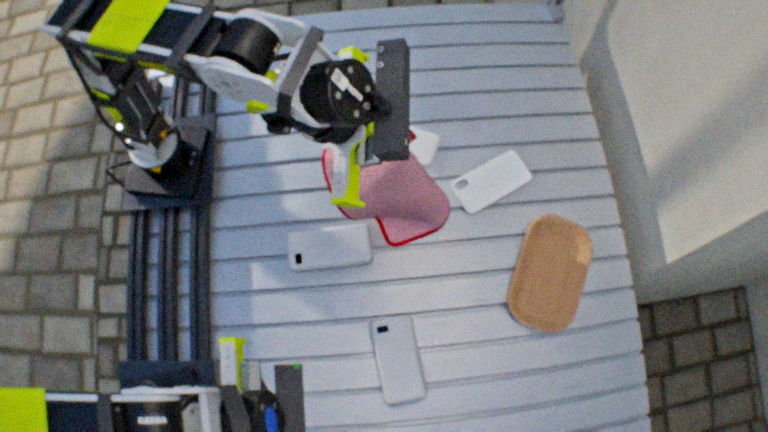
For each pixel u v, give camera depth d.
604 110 1.139
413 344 0.820
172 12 0.457
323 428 0.810
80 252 1.711
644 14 0.875
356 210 0.802
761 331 1.505
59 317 1.636
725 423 1.460
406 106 0.492
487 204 0.908
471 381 0.831
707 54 0.693
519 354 0.832
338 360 0.836
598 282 0.868
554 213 0.911
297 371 0.507
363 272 0.883
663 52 0.833
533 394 0.809
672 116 0.838
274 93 0.427
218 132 0.977
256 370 0.580
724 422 1.460
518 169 0.930
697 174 0.774
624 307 0.852
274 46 0.449
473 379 0.832
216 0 2.074
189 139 0.916
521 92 0.994
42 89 1.972
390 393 0.794
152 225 0.917
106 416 0.371
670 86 0.829
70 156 1.850
